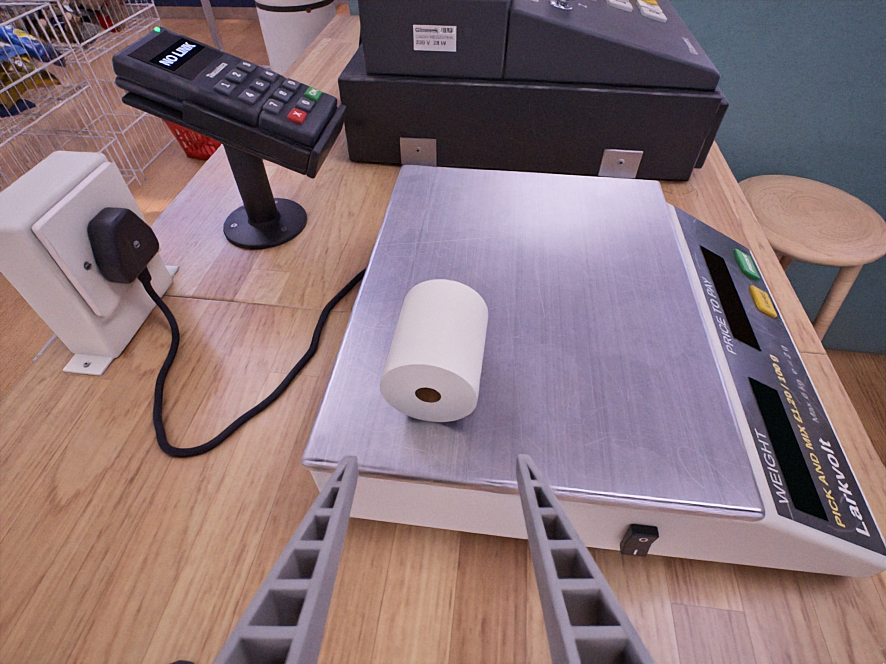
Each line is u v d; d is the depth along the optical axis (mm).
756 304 370
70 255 335
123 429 359
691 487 226
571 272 328
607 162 564
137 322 421
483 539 305
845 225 976
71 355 407
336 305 444
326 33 955
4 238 310
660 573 290
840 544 247
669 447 240
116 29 2123
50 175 345
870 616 272
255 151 412
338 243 505
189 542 304
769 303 375
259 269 479
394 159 600
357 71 546
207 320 433
